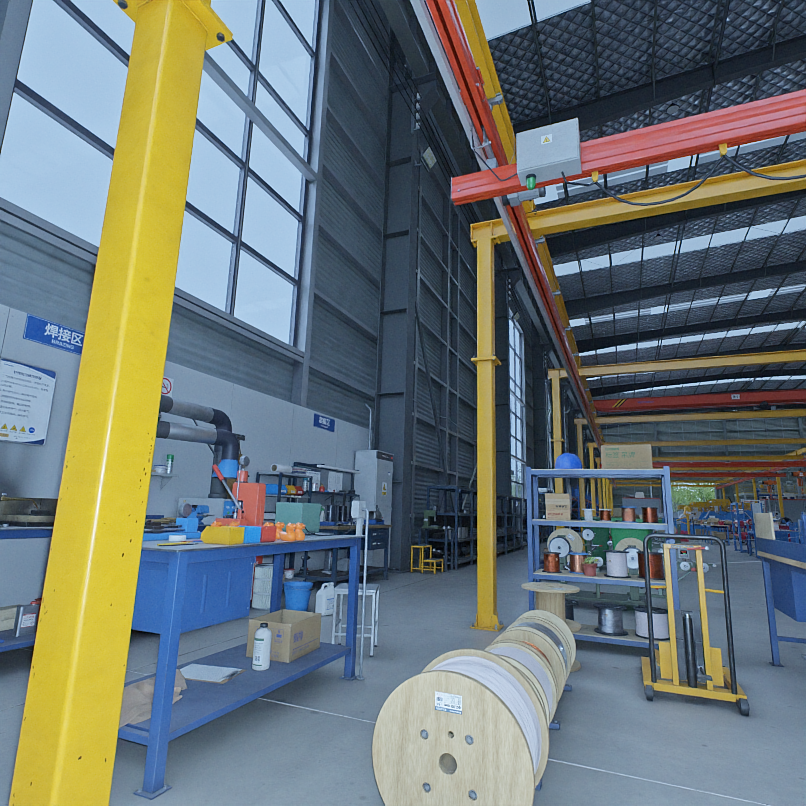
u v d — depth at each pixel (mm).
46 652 1185
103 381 1294
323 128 8215
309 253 7705
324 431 7709
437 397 13262
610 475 4490
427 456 12359
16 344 3819
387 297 9955
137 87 1490
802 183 4387
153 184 1419
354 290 9280
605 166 3423
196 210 5807
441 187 14080
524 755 1448
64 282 4411
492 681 1639
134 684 2351
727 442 19738
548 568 4293
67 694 1138
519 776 1442
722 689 2906
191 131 1560
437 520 10250
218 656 2917
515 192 3729
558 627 3165
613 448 4248
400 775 1569
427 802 1523
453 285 14886
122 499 1280
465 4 3126
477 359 5119
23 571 3781
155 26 1515
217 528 2300
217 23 1624
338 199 8913
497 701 1503
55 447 4042
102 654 1210
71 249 4278
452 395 14224
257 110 6677
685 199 4756
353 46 9775
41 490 3928
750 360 9522
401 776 1567
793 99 3040
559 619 3172
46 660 1180
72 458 1283
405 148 10494
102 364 1308
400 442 9238
